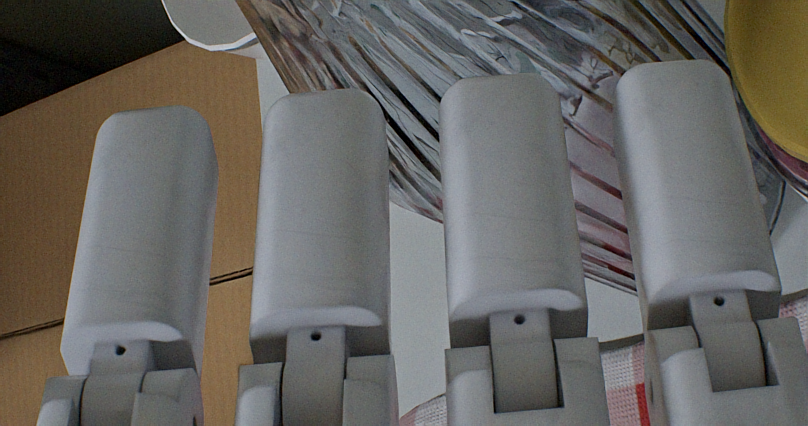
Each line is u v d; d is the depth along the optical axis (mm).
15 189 919
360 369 122
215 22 501
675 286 125
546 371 120
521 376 120
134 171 139
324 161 138
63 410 119
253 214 806
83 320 127
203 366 810
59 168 899
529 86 142
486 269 127
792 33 329
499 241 129
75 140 895
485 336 129
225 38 497
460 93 142
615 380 442
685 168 133
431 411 478
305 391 121
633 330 457
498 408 119
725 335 121
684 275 124
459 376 119
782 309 418
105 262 131
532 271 126
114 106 881
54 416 119
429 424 477
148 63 870
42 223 900
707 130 136
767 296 126
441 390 491
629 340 457
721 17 454
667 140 135
